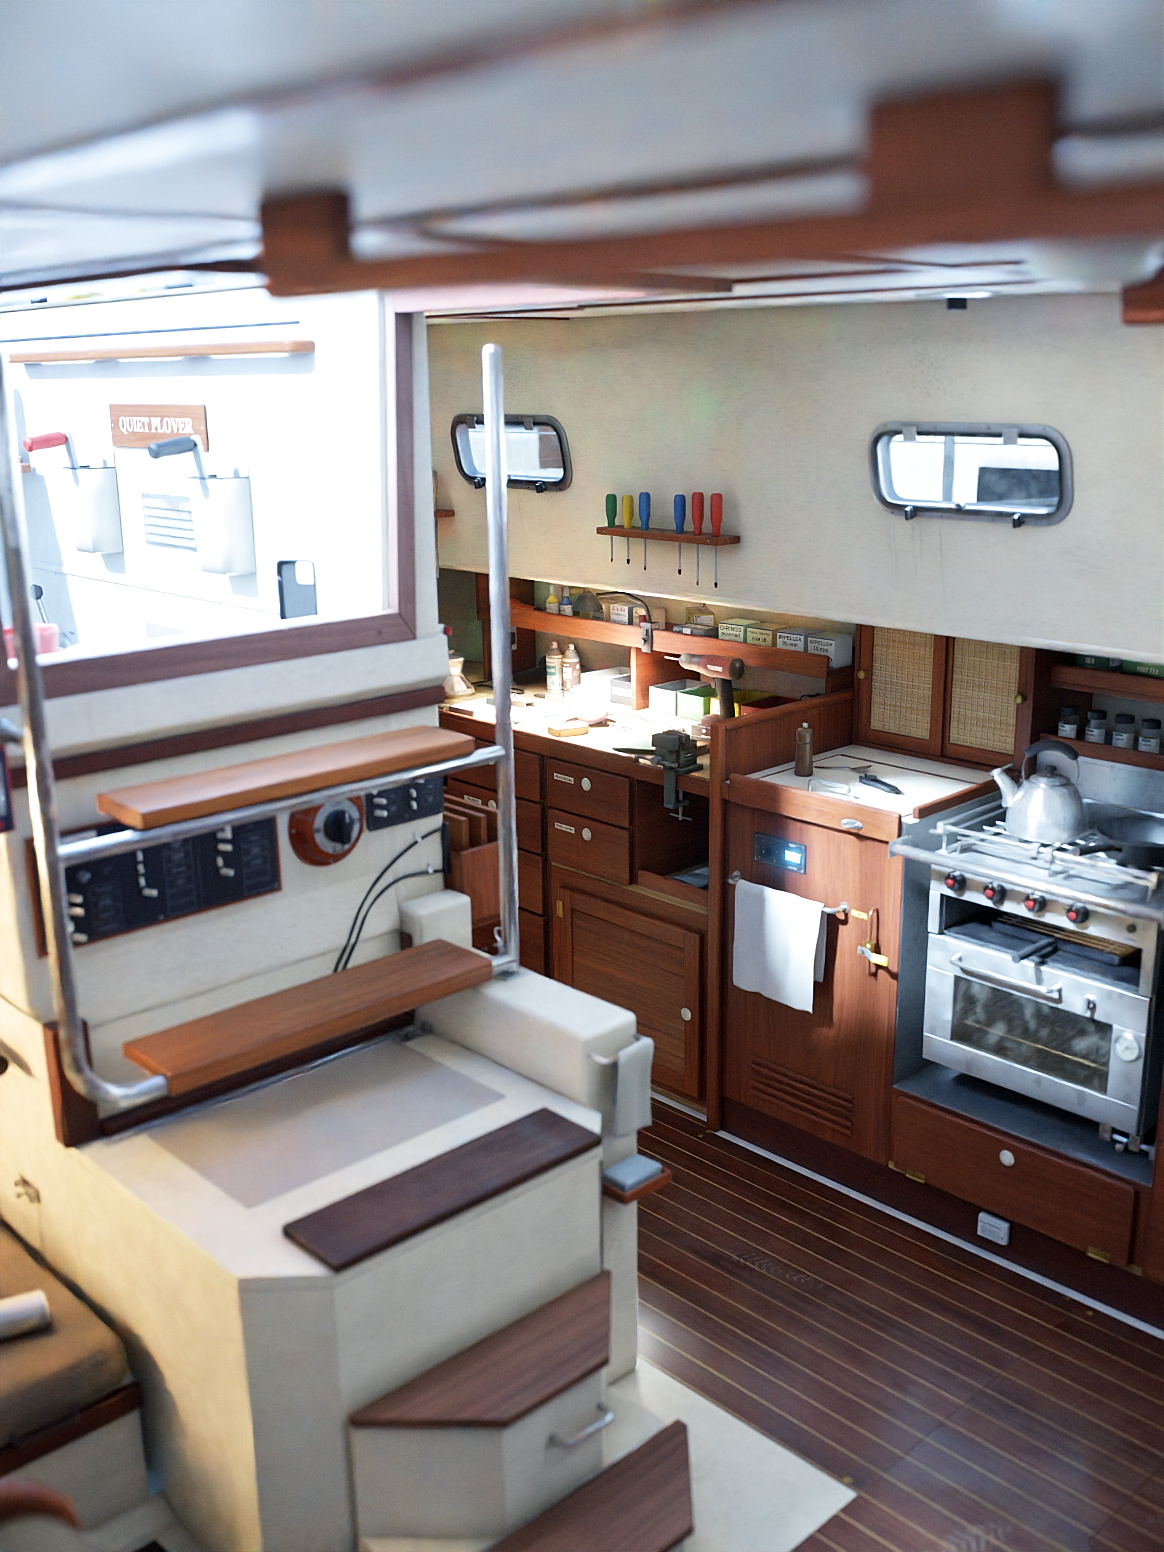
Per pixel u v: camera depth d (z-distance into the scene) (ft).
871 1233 10.707
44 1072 8.156
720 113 2.413
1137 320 6.253
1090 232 2.038
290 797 7.828
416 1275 7.295
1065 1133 10.075
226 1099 8.576
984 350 9.377
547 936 13.552
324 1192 7.594
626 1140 8.780
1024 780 10.303
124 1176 7.766
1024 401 9.316
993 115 2.105
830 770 11.672
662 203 3.729
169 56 1.910
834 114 2.435
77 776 7.777
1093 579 9.452
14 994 7.931
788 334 10.413
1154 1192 9.334
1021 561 9.779
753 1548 7.843
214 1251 7.090
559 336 12.040
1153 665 10.762
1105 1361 9.275
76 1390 7.558
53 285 5.758
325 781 7.937
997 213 2.127
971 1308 9.829
